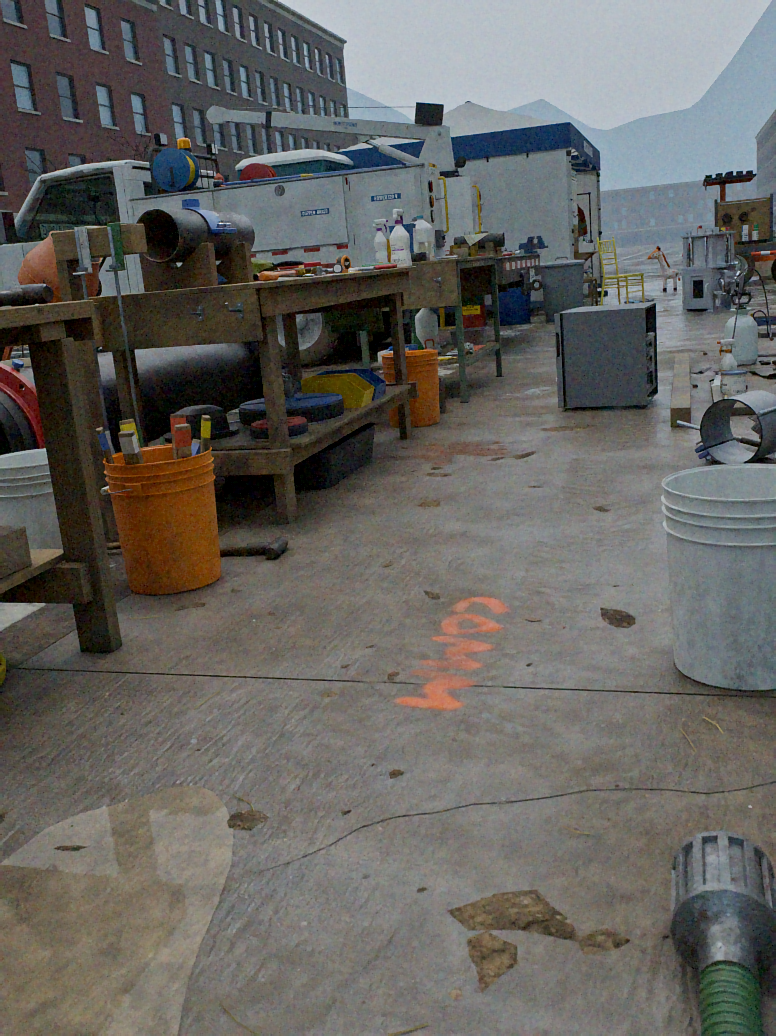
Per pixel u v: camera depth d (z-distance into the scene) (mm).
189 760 1775
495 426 4956
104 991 1208
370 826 1514
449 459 4241
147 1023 1149
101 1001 1191
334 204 8469
